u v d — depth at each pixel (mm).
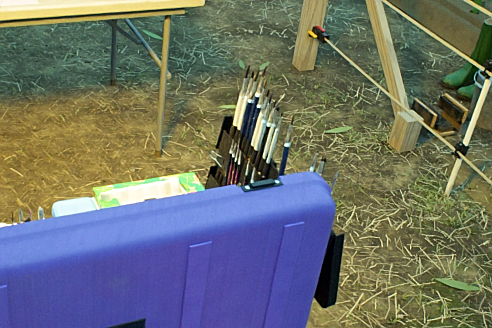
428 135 3464
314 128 3412
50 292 878
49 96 3383
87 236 882
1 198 2739
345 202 2968
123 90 3507
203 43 4033
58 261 858
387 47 3321
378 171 3183
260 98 1296
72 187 2843
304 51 3820
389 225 2876
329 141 3340
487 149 3280
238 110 1370
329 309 2458
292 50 4090
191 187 1561
